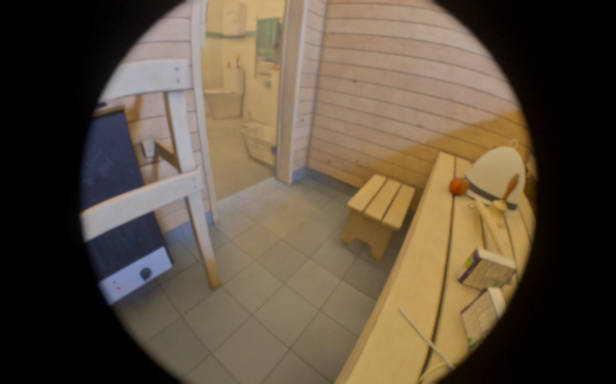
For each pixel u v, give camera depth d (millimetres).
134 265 585
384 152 1329
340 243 1176
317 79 1405
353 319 804
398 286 324
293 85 1272
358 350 262
